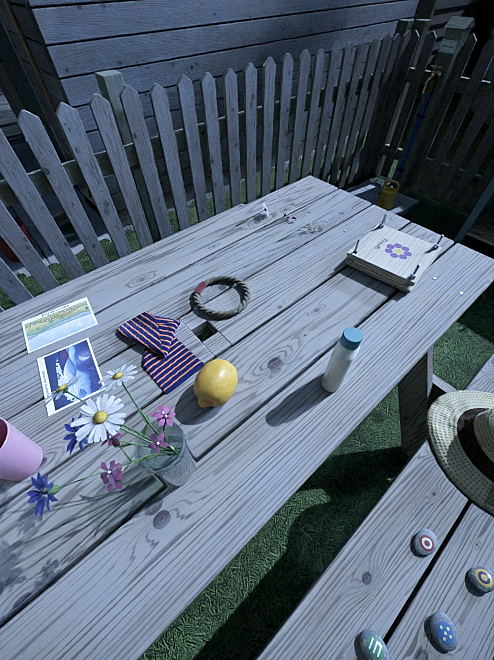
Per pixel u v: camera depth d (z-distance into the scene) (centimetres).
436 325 66.4
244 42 198.1
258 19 195.9
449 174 216.6
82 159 112.8
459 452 74.2
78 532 43.0
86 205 239.3
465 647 54.6
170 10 162.9
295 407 54.6
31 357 62.1
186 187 234.0
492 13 405.7
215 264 80.4
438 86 187.0
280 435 51.4
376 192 238.0
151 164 130.9
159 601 38.3
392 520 67.0
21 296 128.0
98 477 47.5
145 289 74.6
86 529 43.2
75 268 136.3
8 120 370.3
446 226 215.3
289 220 93.5
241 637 86.1
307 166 199.5
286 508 106.1
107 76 107.4
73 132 106.2
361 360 60.8
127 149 122.7
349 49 164.6
